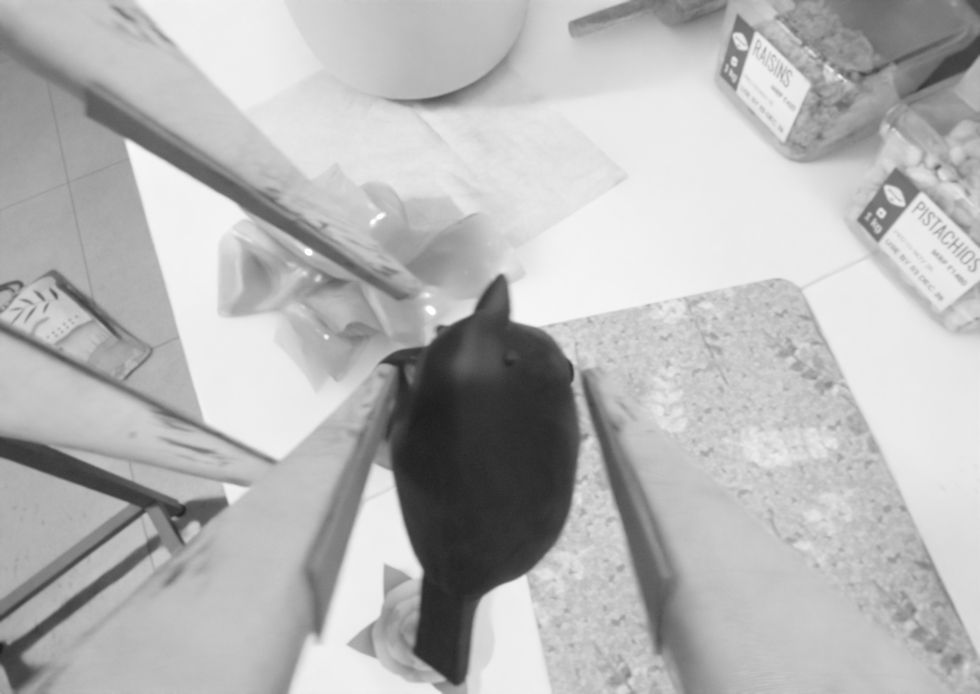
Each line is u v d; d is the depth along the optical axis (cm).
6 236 167.8
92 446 10.9
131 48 12.5
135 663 6.7
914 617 38.0
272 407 47.2
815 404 44.2
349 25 49.1
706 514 9.4
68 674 6.6
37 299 149.1
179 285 52.6
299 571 8.4
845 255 49.5
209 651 6.9
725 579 8.0
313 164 57.1
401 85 54.6
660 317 47.9
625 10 58.8
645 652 38.2
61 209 170.5
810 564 39.7
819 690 6.4
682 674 7.6
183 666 6.7
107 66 12.2
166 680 6.5
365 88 56.4
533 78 60.1
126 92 12.3
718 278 49.4
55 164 178.0
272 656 7.2
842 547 40.0
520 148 56.3
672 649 8.0
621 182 54.1
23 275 161.7
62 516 133.2
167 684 6.4
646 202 53.0
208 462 11.8
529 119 57.7
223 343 49.9
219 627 7.2
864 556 39.7
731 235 51.0
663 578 8.2
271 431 46.4
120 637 7.0
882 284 48.2
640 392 45.5
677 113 57.0
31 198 173.1
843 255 49.5
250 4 67.9
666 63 59.8
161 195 57.0
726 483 42.3
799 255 49.8
